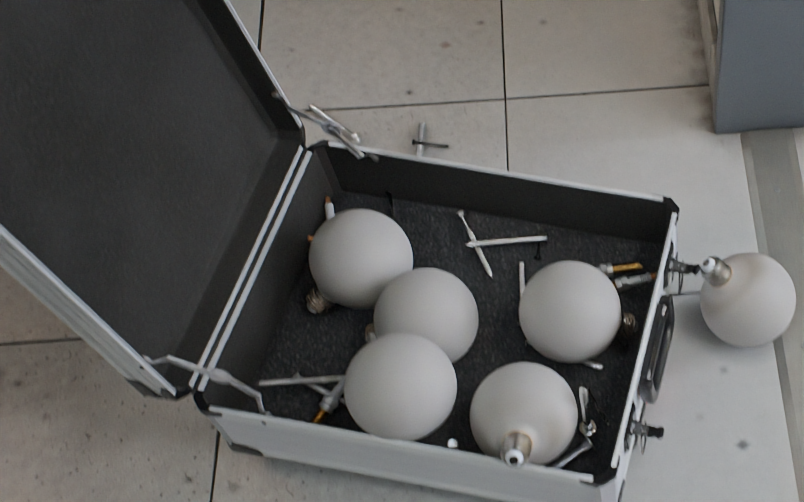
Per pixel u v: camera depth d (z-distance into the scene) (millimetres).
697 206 1317
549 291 1077
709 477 1148
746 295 1146
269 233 1148
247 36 1088
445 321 1078
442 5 1481
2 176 870
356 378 1012
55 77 910
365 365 1011
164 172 1042
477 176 1193
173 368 1066
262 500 1143
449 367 1041
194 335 1082
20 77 877
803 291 1252
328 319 1185
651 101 1397
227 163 1131
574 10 1474
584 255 1221
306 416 1130
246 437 1095
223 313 1094
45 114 903
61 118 919
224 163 1126
